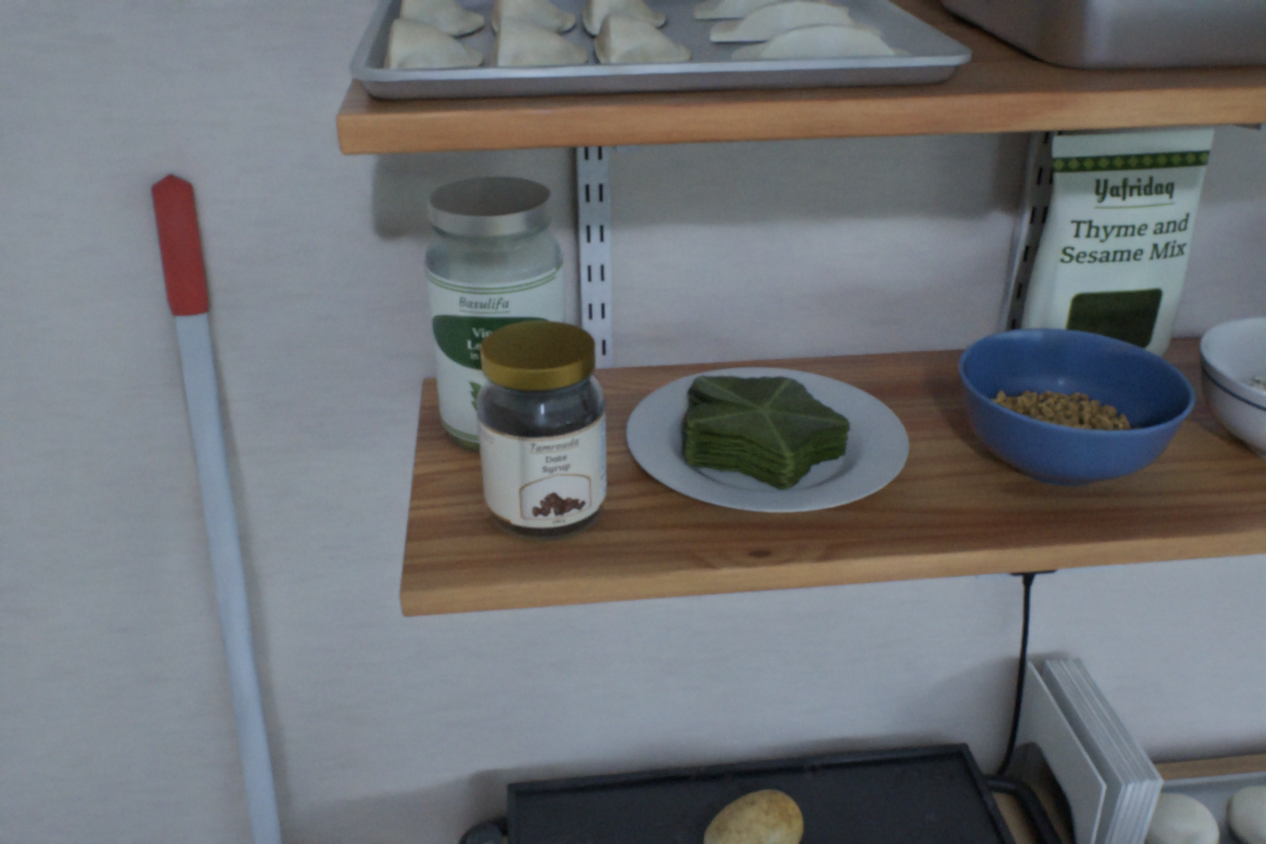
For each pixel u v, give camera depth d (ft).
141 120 2.628
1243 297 3.195
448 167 2.762
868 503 2.456
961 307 3.110
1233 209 3.056
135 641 3.349
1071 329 2.864
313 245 2.820
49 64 2.546
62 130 2.619
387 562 3.311
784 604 3.557
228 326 2.899
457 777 3.765
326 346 2.956
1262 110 1.904
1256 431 2.488
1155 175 2.733
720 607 3.534
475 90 1.802
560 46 1.958
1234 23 1.933
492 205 2.395
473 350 2.474
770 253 2.968
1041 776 3.696
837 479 2.448
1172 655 3.860
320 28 2.573
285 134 2.680
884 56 1.842
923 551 2.305
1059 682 3.647
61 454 3.023
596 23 2.197
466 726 3.659
